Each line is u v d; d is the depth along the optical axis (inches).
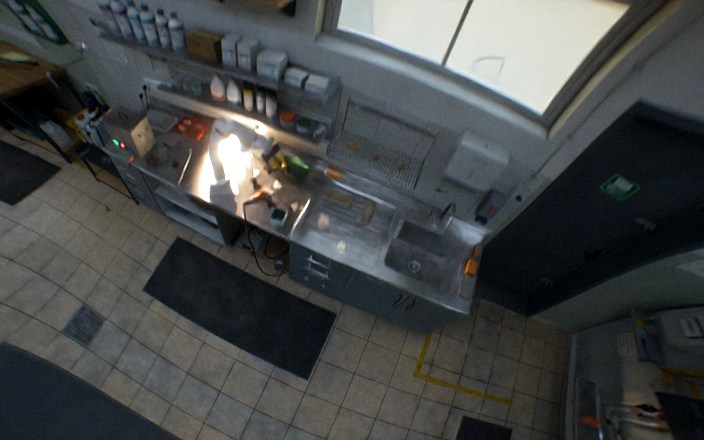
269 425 82.40
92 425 71.98
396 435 86.26
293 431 82.69
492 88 56.45
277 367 92.17
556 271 98.87
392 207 86.68
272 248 112.05
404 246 92.51
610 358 87.73
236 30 61.38
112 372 79.74
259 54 58.38
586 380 86.60
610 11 38.51
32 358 77.29
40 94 115.00
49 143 110.81
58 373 76.47
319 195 84.65
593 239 80.19
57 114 119.48
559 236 85.68
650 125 50.74
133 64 80.60
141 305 92.66
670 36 35.78
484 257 109.22
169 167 81.17
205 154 85.27
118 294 92.45
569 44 43.57
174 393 81.26
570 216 77.93
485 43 50.10
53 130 104.30
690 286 68.33
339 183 87.51
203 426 78.18
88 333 83.68
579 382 85.94
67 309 85.72
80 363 78.90
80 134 106.53
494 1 43.43
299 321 100.70
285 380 90.53
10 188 103.00
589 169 64.18
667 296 74.14
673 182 57.30
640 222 67.14
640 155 55.75
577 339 106.61
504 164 59.26
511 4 42.70
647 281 72.51
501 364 102.76
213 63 62.43
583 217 75.96
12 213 98.28
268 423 82.67
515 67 51.20
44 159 112.40
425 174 77.10
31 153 112.76
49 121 105.81
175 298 96.44
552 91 51.35
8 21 87.11
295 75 60.41
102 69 87.78
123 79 88.27
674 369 69.78
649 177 58.49
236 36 58.58
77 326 83.91
